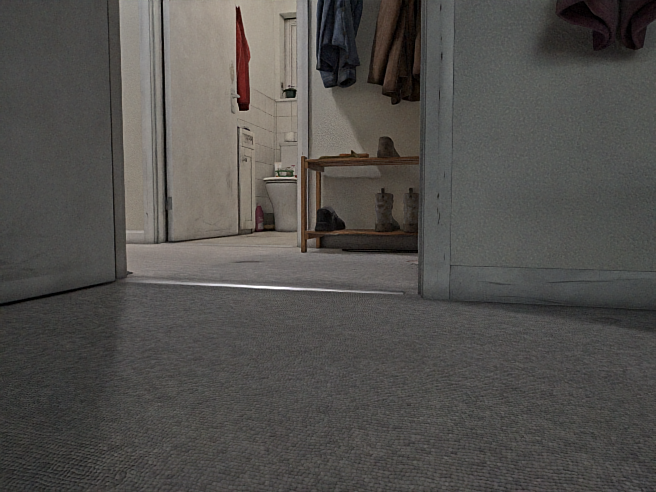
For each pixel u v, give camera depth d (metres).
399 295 1.121
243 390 0.532
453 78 1.029
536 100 1.004
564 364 0.623
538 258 1.023
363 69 2.387
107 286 1.246
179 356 0.655
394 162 2.241
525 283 1.019
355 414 0.470
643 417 0.464
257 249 2.398
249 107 4.175
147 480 0.356
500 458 0.388
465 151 1.047
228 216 3.498
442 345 0.709
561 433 0.431
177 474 0.364
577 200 0.996
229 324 0.837
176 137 2.850
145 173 2.727
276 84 4.707
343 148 2.439
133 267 1.652
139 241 2.768
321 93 2.450
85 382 0.556
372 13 2.358
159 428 0.440
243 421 0.455
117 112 1.342
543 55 0.995
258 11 4.314
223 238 3.270
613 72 0.964
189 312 0.934
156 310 0.952
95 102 1.210
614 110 0.968
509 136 1.022
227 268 1.628
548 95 0.997
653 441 0.416
